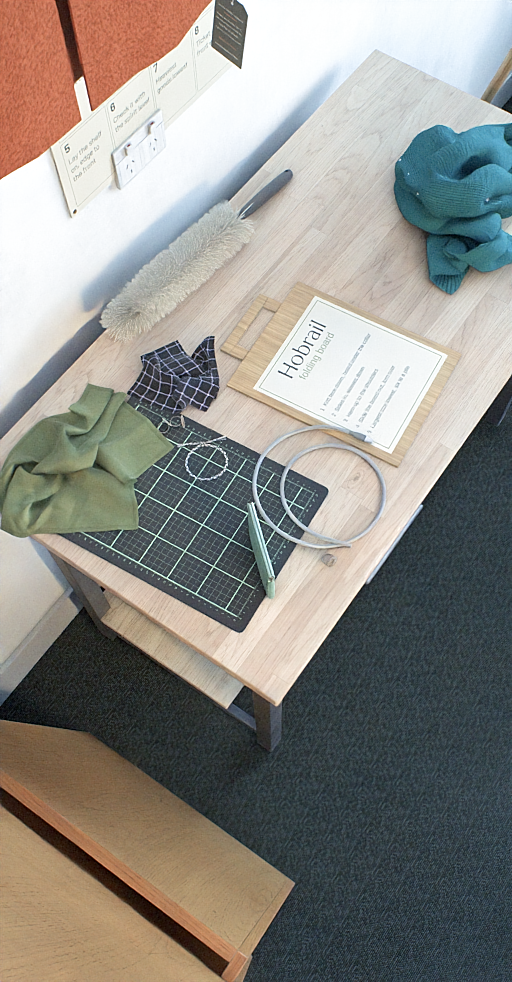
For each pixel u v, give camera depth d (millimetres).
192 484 1404
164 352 1505
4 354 1405
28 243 1305
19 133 821
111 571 1345
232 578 1341
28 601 1993
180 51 1354
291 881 1978
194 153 1554
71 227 1372
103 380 1482
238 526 1376
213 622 1316
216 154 1619
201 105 1490
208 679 1993
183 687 2175
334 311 1542
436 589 2291
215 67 1456
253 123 1671
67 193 1311
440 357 1508
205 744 2120
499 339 1532
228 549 1360
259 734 1978
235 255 1576
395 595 2282
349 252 1602
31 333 1436
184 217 1646
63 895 909
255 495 1392
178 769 2096
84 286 1491
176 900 1228
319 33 1695
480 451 2458
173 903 1215
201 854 1626
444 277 1573
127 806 1604
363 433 1445
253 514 1284
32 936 639
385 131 1724
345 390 1477
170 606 1324
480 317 1550
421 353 1510
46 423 1436
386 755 2118
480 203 1507
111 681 2177
